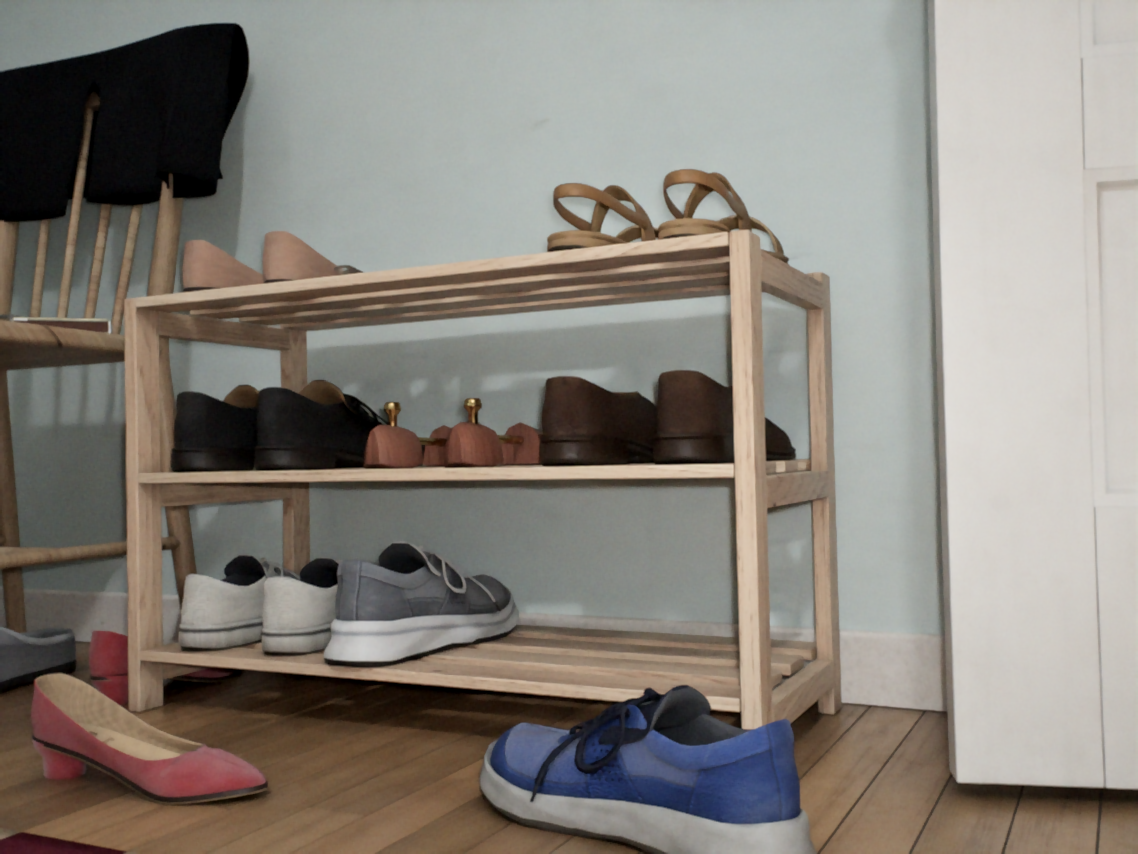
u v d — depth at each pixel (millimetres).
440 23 1489
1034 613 887
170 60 1549
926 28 1207
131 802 932
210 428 1245
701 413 987
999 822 838
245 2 1643
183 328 1337
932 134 929
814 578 1188
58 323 1458
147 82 1586
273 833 846
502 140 1444
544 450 1038
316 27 1583
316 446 1221
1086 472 882
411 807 899
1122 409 888
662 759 774
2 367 1638
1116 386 889
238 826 864
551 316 1409
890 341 1220
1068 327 886
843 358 1243
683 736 849
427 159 1497
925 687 1192
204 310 1336
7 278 1700
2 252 1701
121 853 800
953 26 905
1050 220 890
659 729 862
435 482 1486
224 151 1659
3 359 1517
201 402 1243
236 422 1272
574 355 1394
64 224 1812
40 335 1341
